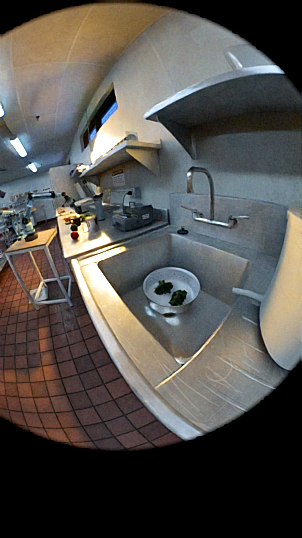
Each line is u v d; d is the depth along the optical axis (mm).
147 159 830
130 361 165
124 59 607
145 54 431
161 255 771
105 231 941
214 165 532
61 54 431
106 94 1175
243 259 372
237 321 173
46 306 1280
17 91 716
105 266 598
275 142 200
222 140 435
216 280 507
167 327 449
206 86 194
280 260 127
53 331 948
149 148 788
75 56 518
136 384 114
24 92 802
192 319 451
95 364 647
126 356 176
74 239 846
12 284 1666
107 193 1681
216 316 415
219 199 513
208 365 113
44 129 2038
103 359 694
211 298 525
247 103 182
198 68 276
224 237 531
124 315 289
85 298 351
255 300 194
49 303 1204
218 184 549
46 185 6304
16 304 1248
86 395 369
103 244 729
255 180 361
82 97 1366
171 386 99
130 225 864
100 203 1191
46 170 5901
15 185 5450
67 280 1787
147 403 72
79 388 423
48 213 6679
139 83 675
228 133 389
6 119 1148
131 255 657
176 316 493
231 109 270
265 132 222
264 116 182
